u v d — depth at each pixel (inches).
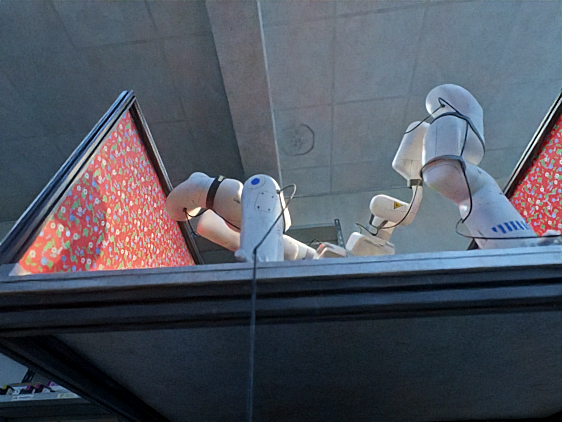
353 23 80.34
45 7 76.75
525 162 49.61
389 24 80.64
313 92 93.08
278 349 26.61
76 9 77.15
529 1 77.58
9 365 85.72
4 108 95.04
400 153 39.05
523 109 98.14
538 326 24.23
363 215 111.72
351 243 41.63
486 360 29.32
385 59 86.76
